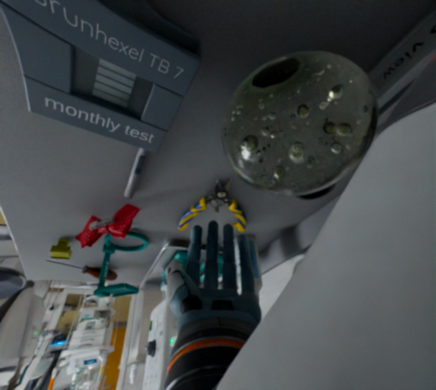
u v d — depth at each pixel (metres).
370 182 0.083
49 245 0.461
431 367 0.059
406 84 0.203
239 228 0.430
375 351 0.062
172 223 0.425
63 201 0.355
